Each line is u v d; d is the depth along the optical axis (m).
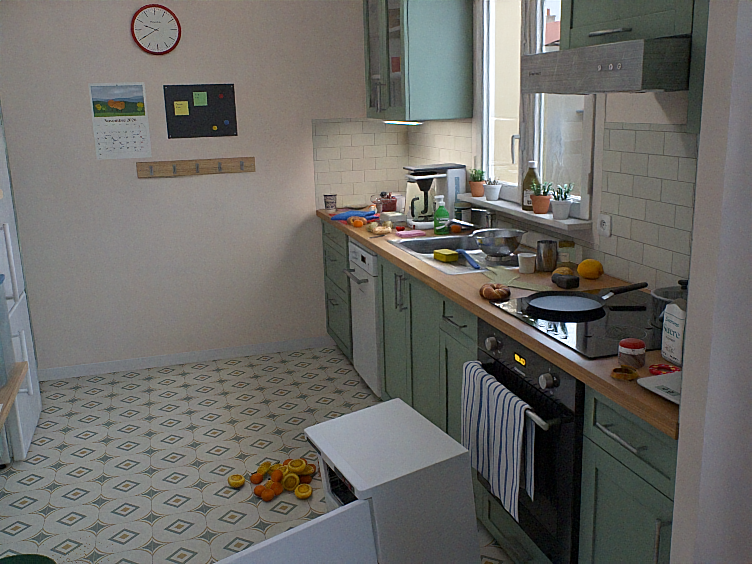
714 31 1.307
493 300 2.456
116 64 4.163
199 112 4.338
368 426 2.354
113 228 4.347
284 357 4.690
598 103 2.717
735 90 1.285
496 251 3.006
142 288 4.469
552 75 2.120
